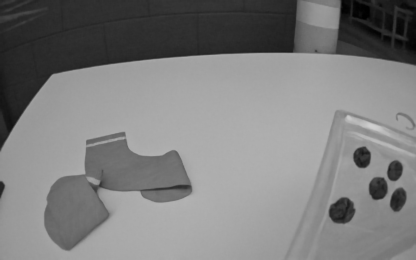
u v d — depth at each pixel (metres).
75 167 0.341
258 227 0.266
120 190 0.307
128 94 0.525
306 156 0.361
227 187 0.316
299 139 0.395
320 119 0.443
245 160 0.357
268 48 1.172
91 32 1.003
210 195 0.306
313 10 0.755
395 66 0.766
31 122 0.443
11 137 0.399
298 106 0.480
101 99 0.511
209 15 1.051
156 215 0.280
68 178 0.317
